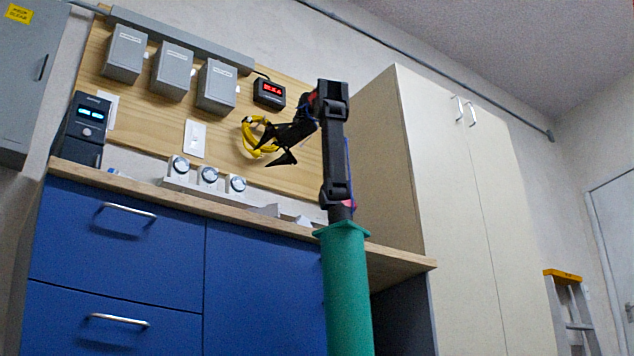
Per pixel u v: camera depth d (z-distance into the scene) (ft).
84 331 3.480
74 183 3.914
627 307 11.227
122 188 4.082
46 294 3.417
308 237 5.043
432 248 6.467
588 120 13.438
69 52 6.134
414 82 7.874
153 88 6.536
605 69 12.548
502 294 6.962
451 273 6.486
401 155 7.150
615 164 12.481
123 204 4.111
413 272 6.042
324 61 9.137
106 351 3.516
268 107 7.759
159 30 6.842
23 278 3.626
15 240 4.835
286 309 4.628
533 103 13.727
